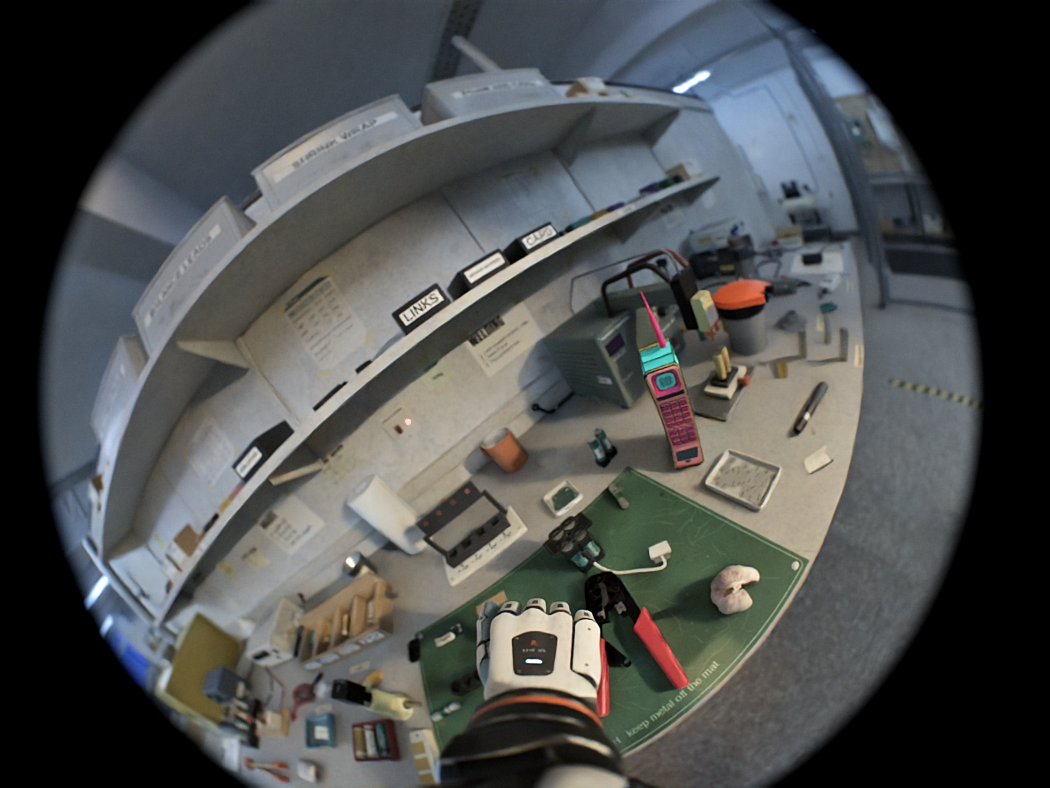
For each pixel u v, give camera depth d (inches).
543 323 29.86
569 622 5.68
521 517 20.16
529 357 29.92
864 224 28.23
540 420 31.28
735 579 6.99
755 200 50.59
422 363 25.97
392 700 8.46
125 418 7.02
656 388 12.99
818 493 7.33
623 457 19.16
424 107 14.97
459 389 27.75
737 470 11.88
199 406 17.86
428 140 14.42
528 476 24.07
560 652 4.53
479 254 27.18
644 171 33.21
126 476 8.29
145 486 13.11
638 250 33.24
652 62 54.72
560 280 29.74
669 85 51.14
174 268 8.42
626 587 11.07
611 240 31.36
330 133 11.21
